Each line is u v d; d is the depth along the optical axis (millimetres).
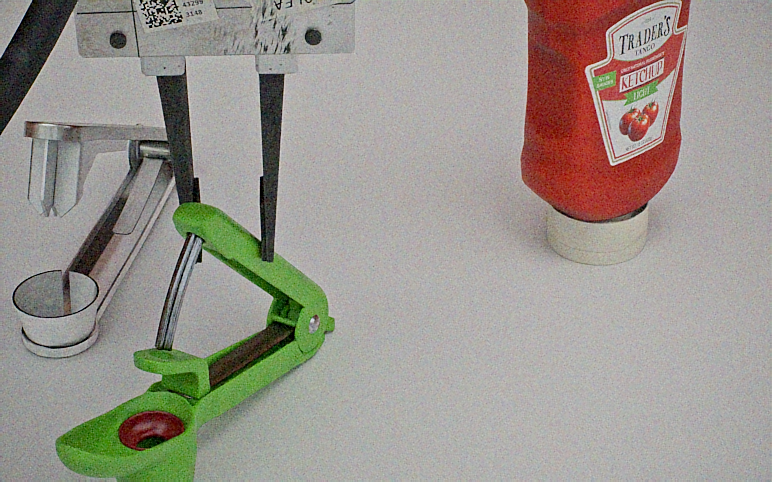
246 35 689
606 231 908
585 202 886
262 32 689
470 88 1078
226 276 912
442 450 797
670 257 925
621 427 809
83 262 918
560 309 886
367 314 884
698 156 1010
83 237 943
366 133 1033
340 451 796
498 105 1060
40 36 263
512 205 967
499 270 915
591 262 918
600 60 852
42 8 263
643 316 881
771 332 869
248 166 1003
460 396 829
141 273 915
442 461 790
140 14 681
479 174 995
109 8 679
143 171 974
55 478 782
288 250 932
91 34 686
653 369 845
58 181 838
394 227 950
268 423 813
